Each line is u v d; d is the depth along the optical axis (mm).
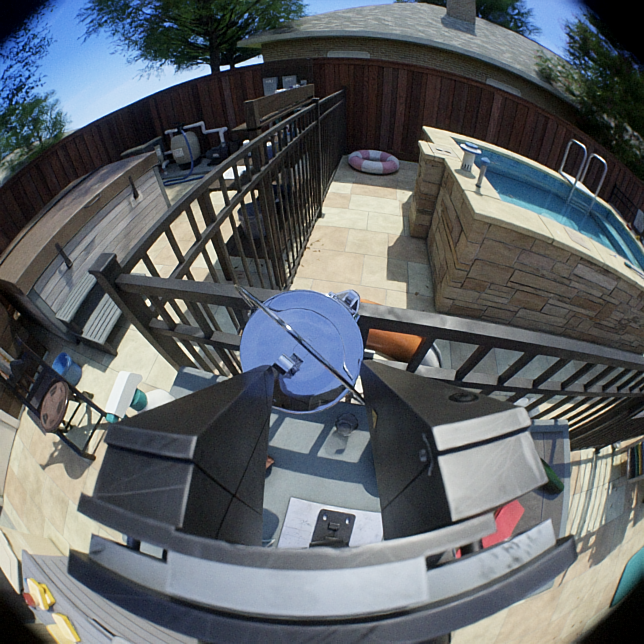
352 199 2949
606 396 396
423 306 1945
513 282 1468
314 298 155
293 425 568
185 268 732
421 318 367
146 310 579
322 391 149
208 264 874
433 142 2010
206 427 51
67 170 2698
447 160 1650
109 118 3065
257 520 76
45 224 1552
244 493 68
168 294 446
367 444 533
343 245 2408
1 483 791
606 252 1042
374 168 3309
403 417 63
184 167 3981
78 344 1858
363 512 436
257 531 74
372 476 489
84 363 1740
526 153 2862
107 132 3219
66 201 1811
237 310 446
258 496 82
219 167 782
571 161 2438
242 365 154
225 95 3333
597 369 1419
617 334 1362
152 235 562
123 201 2091
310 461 518
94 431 1282
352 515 426
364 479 487
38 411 1016
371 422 107
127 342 1860
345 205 2862
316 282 2134
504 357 1629
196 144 3762
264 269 2257
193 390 623
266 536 417
